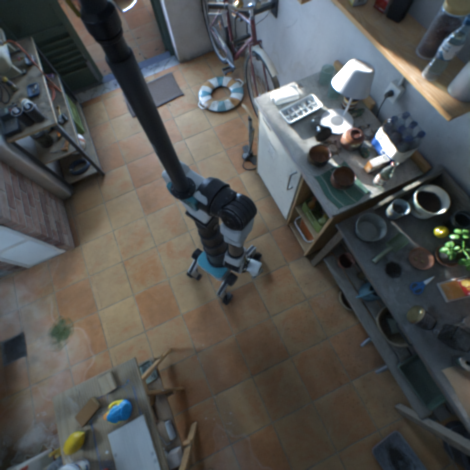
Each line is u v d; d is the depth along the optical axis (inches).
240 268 48.26
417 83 41.92
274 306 83.68
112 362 81.62
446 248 47.34
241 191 97.84
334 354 77.93
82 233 96.97
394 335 66.91
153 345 82.41
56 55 107.29
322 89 65.91
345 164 58.26
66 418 51.27
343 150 59.68
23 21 94.39
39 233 79.11
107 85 120.92
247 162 101.75
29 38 90.29
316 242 74.60
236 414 74.72
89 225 97.84
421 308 46.22
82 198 101.90
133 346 82.73
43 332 86.17
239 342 80.92
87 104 117.92
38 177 88.62
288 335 80.57
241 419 74.23
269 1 84.95
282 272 87.02
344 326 80.24
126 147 108.42
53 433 76.52
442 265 51.41
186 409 76.07
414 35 45.23
